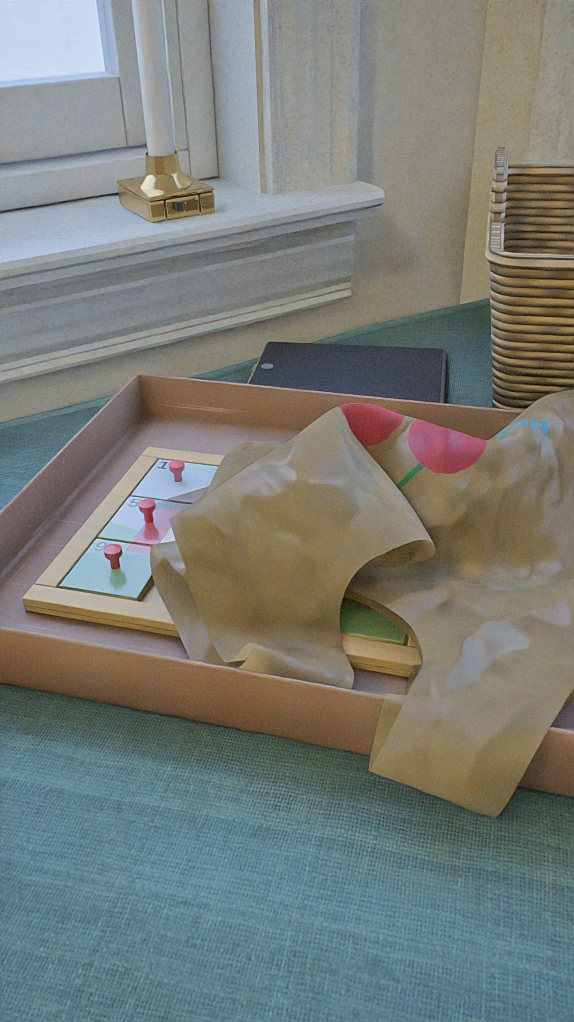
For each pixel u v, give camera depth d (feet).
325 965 1.131
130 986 1.117
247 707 1.400
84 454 2.057
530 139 2.870
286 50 2.457
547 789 1.315
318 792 1.359
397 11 2.606
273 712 1.390
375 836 1.290
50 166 2.585
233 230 2.461
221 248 2.594
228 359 2.857
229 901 1.198
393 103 2.738
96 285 2.462
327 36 2.484
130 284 2.521
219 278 2.662
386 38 2.626
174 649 1.586
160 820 1.310
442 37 2.721
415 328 2.918
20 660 1.492
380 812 1.327
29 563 1.814
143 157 2.675
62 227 2.408
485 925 1.173
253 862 1.251
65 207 2.576
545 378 2.186
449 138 2.904
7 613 1.683
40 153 2.619
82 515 1.957
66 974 1.133
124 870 1.243
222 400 2.255
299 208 2.543
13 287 2.244
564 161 2.863
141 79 2.341
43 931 1.175
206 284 2.646
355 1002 1.095
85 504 1.994
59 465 1.951
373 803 1.341
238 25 2.475
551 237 2.779
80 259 2.277
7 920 1.190
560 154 2.884
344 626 1.575
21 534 1.837
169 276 2.571
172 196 2.408
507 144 2.944
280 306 2.833
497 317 2.127
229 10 2.491
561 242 2.780
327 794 1.356
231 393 2.236
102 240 2.305
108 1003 1.104
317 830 1.300
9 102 2.516
